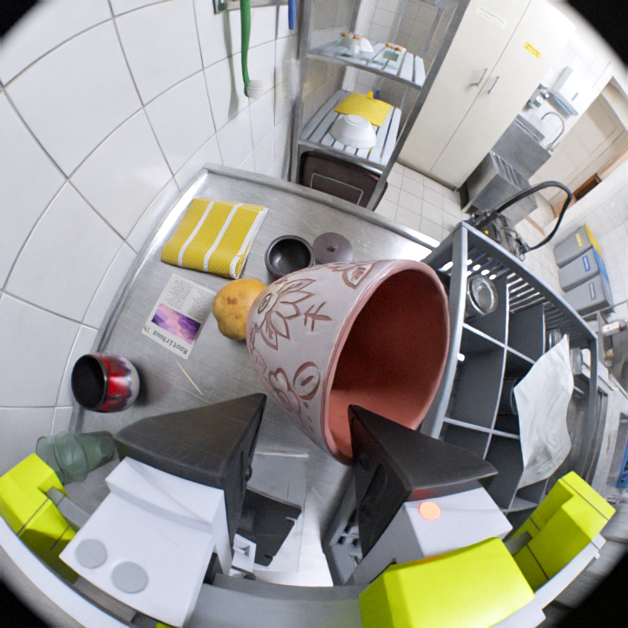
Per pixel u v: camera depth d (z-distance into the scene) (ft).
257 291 0.926
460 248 0.789
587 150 3.205
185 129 1.012
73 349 0.819
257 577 0.688
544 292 0.835
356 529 0.825
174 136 0.968
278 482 0.846
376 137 2.880
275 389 0.266
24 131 0.224
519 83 1.836
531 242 5.526
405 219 4.963
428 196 5.327
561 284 5.110
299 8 0.962
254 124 1.681
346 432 0.323
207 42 0.673
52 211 0.508
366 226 1.314
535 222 5.972
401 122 5.358
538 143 2.921
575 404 1.560
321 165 3.215
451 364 0.641
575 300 4.339
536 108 2.435
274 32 1.021
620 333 2.633
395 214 4.977
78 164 0.529
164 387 0.965
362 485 0.183
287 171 3.183
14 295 0.432
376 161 2.674
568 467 1.263
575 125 2.876
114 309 1.011
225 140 1.439
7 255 0.360
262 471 0.856
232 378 1.012
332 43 1.778
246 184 1.343
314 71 2.110
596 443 1.007
